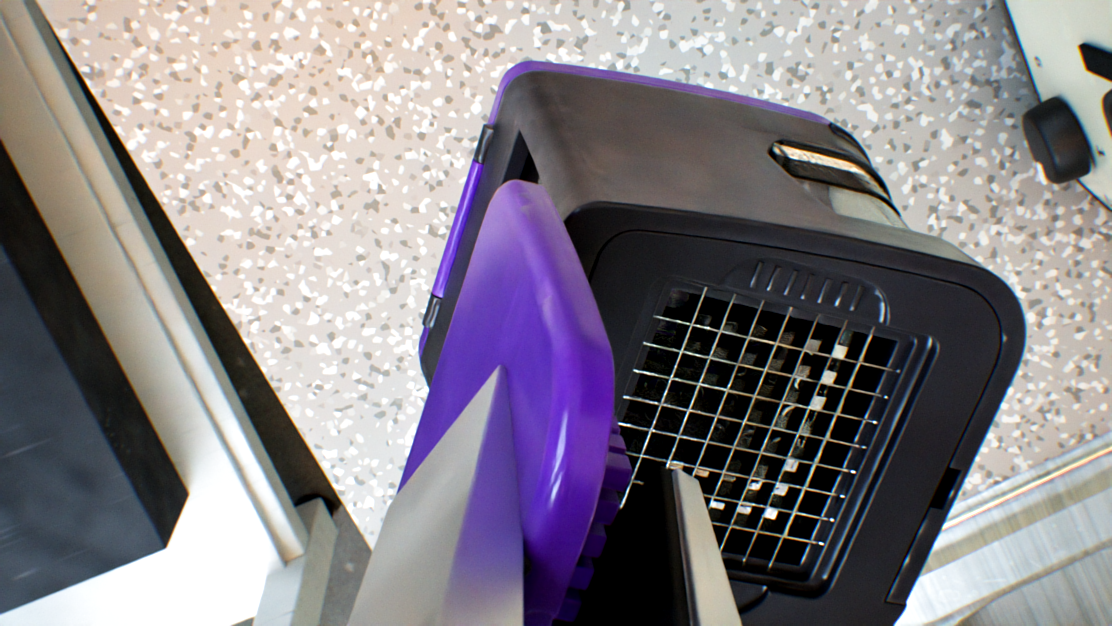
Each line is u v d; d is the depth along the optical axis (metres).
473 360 0.196
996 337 0.227
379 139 0.472
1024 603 0.725
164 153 0.470
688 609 0.162
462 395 0.197
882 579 0.242
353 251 0.482
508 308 0.183
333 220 0.479
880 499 0.236
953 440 0.233
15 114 1.221
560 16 0.464
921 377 0.229
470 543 0.145
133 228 1.265
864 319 0.224
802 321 0.229
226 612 1.360
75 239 1.253
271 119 0.469
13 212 1.191
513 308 0.180
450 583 0.138
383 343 0.492
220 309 1.433
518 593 0.143
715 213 0.212
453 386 0.205
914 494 0.236
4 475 1.203
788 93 0.474
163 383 1.294
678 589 0.164
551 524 0.149
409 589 0.149
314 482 1.489
